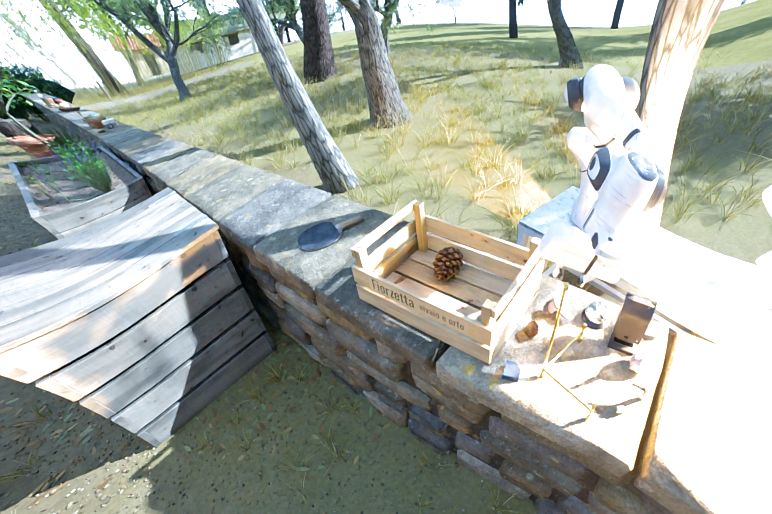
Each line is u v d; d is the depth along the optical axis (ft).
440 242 3.814
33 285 3.940
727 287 3.313
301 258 4.174
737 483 1.892
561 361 2.726
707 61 21.191
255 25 7.193
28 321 3.389
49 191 9.276
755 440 2.046
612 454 2.055
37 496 4.471
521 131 12.267
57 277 4.031
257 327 5.656
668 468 1.946
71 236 4.966
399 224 4.490
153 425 4.528
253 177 6.257
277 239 4.547
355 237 4.378
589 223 2.136
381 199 9.487
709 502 1.830
